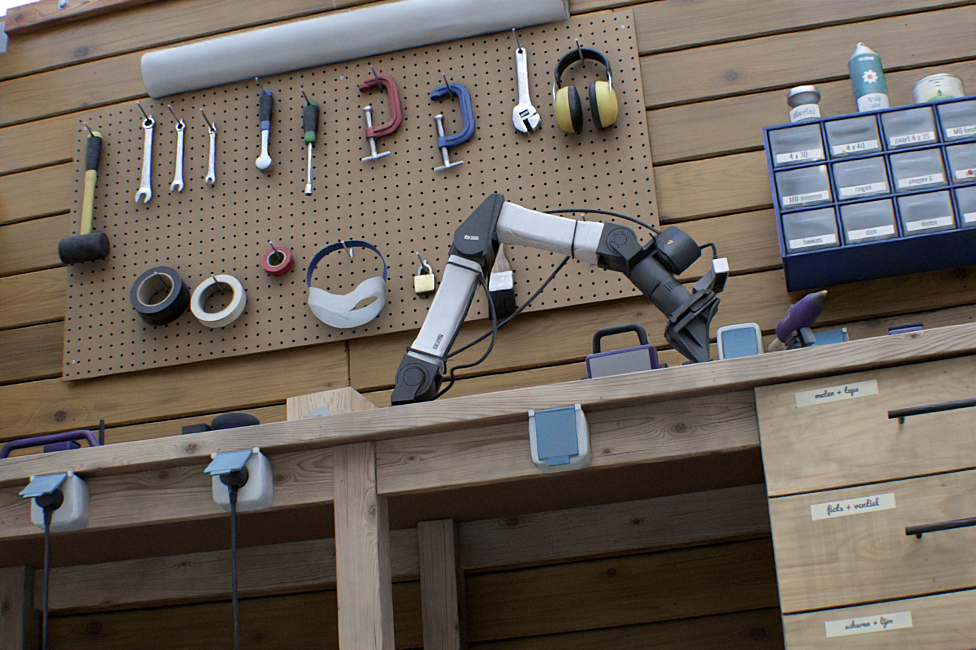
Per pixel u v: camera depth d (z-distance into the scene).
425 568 2.797
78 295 3.263
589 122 3.132
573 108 3.061
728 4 3.187
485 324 3.048
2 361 3.275
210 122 3.346
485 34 3.283
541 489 2.692
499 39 3.254
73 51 3.543
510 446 2.336
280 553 2.914
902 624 2.082
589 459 2.282
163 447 2.414
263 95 3.307
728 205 3.022
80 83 3.503
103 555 2.942
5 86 3.555
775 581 2.734
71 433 3.001
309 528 2.835
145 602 2.957
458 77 3.242
